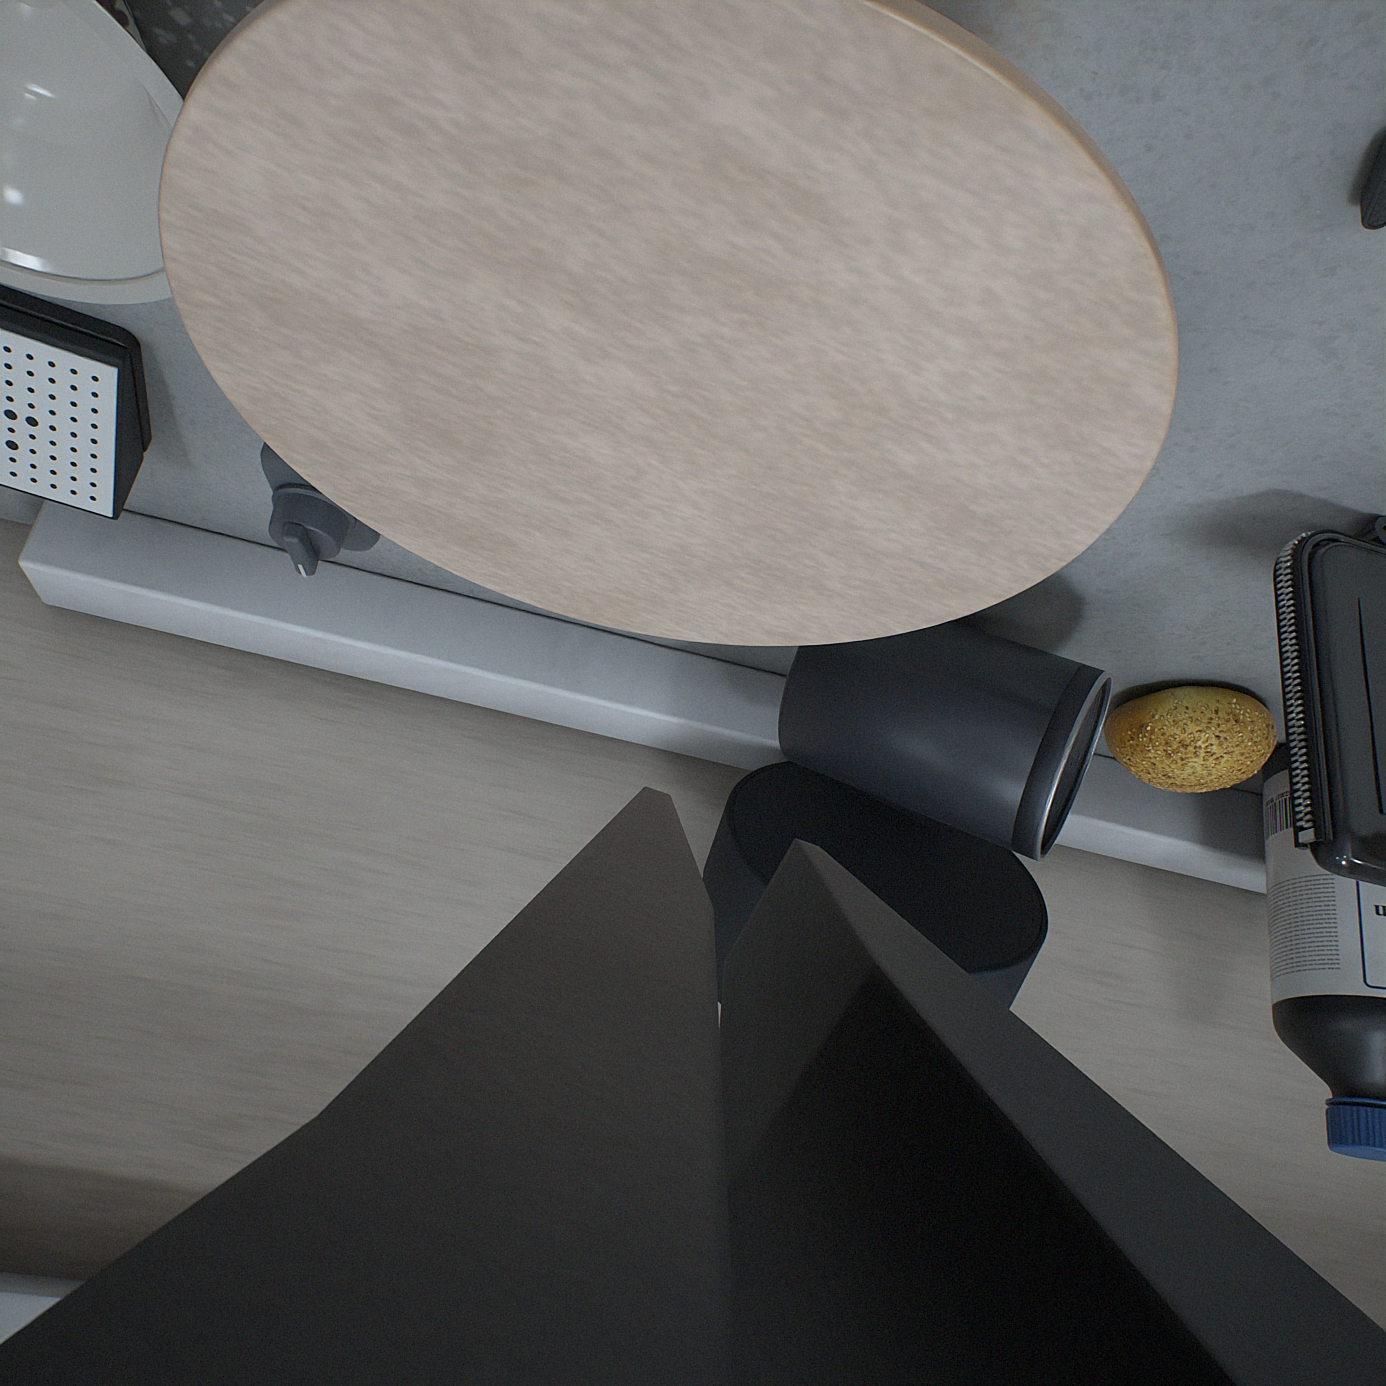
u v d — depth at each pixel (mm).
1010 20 283
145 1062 531
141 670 594
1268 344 361
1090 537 250
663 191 185
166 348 451
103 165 338
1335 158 303
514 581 308
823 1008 55
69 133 340
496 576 307
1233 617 500
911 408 222
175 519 572
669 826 59
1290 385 375
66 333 436
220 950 554
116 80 330
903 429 227
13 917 540
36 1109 515
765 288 200
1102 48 286
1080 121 304
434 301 217
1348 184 309
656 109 172
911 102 165
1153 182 317
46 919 543
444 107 178
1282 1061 655
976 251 186
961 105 164
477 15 164
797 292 200
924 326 202
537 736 627
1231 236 328
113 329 442
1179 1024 649
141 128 328
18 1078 518
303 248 210
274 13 169
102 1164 513
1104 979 649
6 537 603
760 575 285
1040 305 194
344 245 208
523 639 591
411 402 245
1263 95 291
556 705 599
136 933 549
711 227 190
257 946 558
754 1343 53
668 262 199
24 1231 499
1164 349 199
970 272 190
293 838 580
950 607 284
